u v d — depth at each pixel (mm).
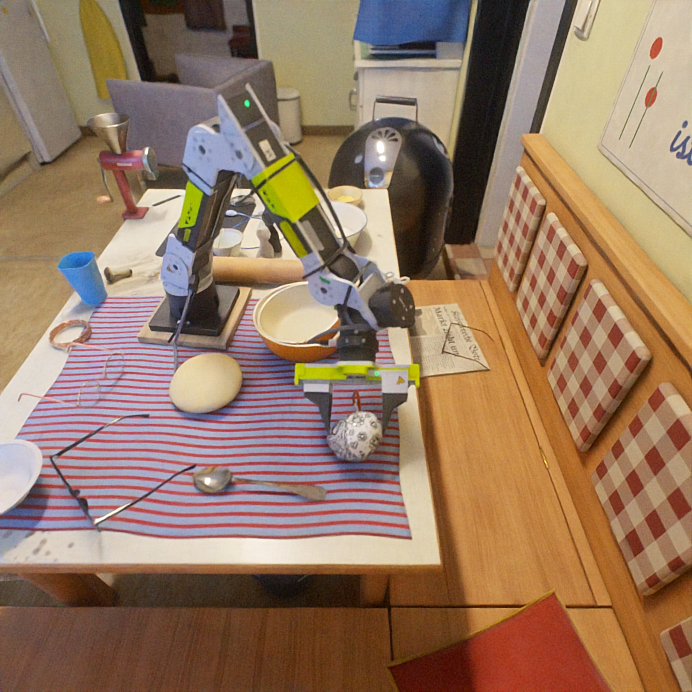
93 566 578
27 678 758
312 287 651
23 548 591
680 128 717
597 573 875
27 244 2561
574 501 976
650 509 700
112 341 875
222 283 1012
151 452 694
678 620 670
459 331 1371
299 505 631
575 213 944
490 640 736
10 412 752
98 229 2680
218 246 1080
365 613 826
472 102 2025
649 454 702
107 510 626
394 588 857
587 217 898
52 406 759
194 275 853
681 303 695
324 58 3410
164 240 1142
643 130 807
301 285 883
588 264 920
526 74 1916
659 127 765
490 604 837
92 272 908
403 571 582
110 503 634
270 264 972
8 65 2893
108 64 3364
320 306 896
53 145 3337
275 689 746
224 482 653
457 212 2404
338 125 3745
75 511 625
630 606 783
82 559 580
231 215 1226
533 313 1138
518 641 728
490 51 1886
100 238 2605
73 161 3418
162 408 756
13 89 2976
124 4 3176
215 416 744
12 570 586
